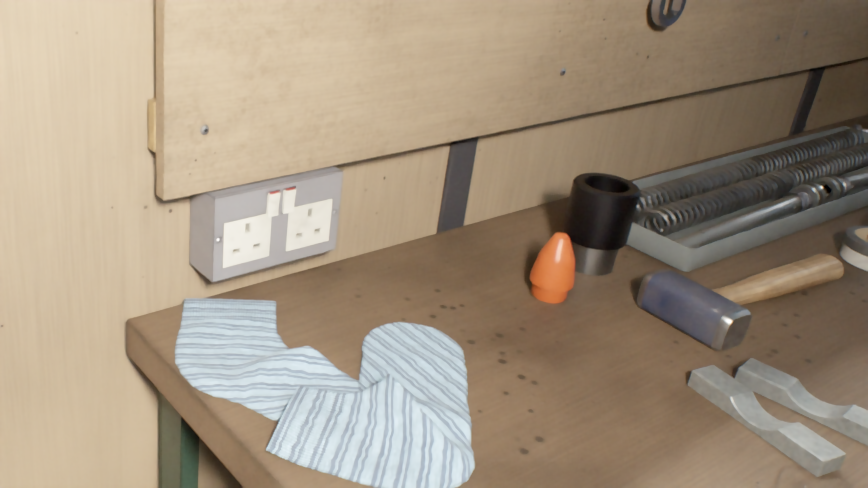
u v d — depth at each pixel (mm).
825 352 799
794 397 713
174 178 738
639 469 639
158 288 828
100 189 747
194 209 798
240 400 688
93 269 777
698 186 1085
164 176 732
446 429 663
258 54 734
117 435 876
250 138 766
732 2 1107
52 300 767
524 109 961
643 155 1211
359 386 710
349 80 802
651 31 1035
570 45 960
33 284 749
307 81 775
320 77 781
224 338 767
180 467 836
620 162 1186
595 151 1141
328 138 817
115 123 729
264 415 674
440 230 1023
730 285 851
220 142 749
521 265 928
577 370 752
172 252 819
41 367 790
